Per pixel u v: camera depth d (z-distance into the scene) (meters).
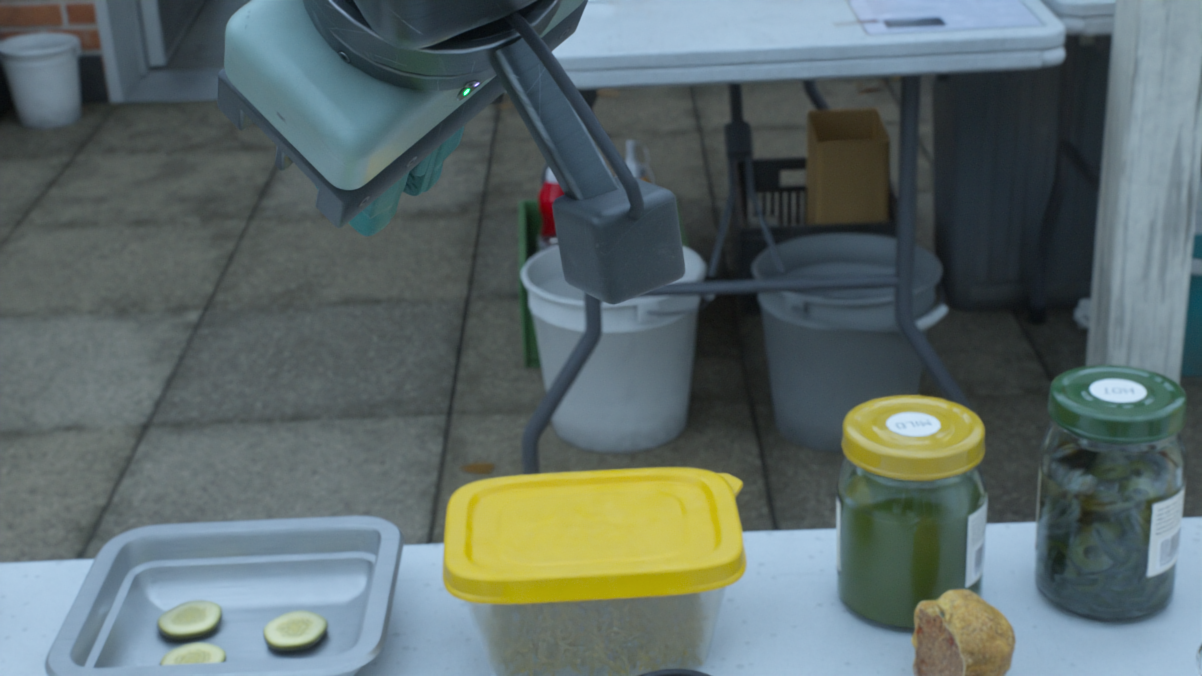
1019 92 3.113
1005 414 2.911
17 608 1.080
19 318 3.445
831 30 2.247
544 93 0.440
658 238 0.439
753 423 2.922
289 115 0.459
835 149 3.363
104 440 2.954
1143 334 2.352
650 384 2.787
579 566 0.957
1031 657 0.991
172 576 1.075
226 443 2.925
